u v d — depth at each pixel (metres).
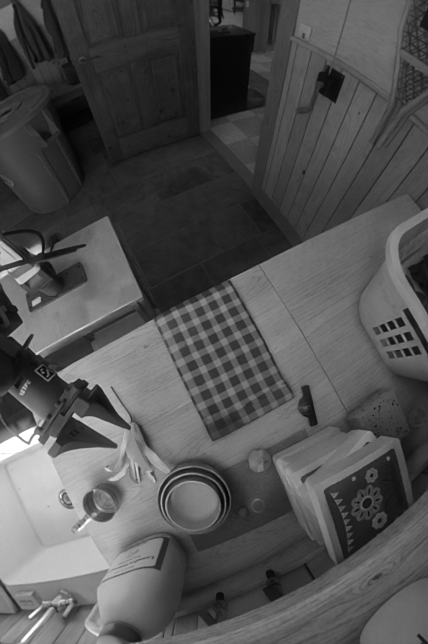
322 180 1.136
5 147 1.157
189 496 0.489
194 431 0.564
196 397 0.578
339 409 0.561
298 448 0.507
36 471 0.894
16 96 1.198
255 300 0.636
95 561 0.599
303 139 1.079
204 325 0.618
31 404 0.268
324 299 0.631
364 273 0.646
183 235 1.774
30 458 0.908
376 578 0.137
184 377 0.590
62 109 2.155
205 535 0.498
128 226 1.813
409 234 0.430
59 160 1.554
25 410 1.501
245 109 2.142
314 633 0.125
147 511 0.518
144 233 1.791
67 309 0.676
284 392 0.558
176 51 1.235
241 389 0.579
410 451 0.520
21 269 0.499
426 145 0.554
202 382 0.585
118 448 0.558
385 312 0.482
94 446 0.317
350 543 0.286
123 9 0.821
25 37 1.117
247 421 0.553
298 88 0.883
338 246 0.669
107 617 0.246
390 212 0.700
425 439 0.522
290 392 0.557
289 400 0.573
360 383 0.574
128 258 0.945
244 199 1.841
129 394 0.589
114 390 0.592
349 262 0.655
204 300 0.631
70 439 0.281
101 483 0.536
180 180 1.910
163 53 1.223
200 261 1.717
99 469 0.545
